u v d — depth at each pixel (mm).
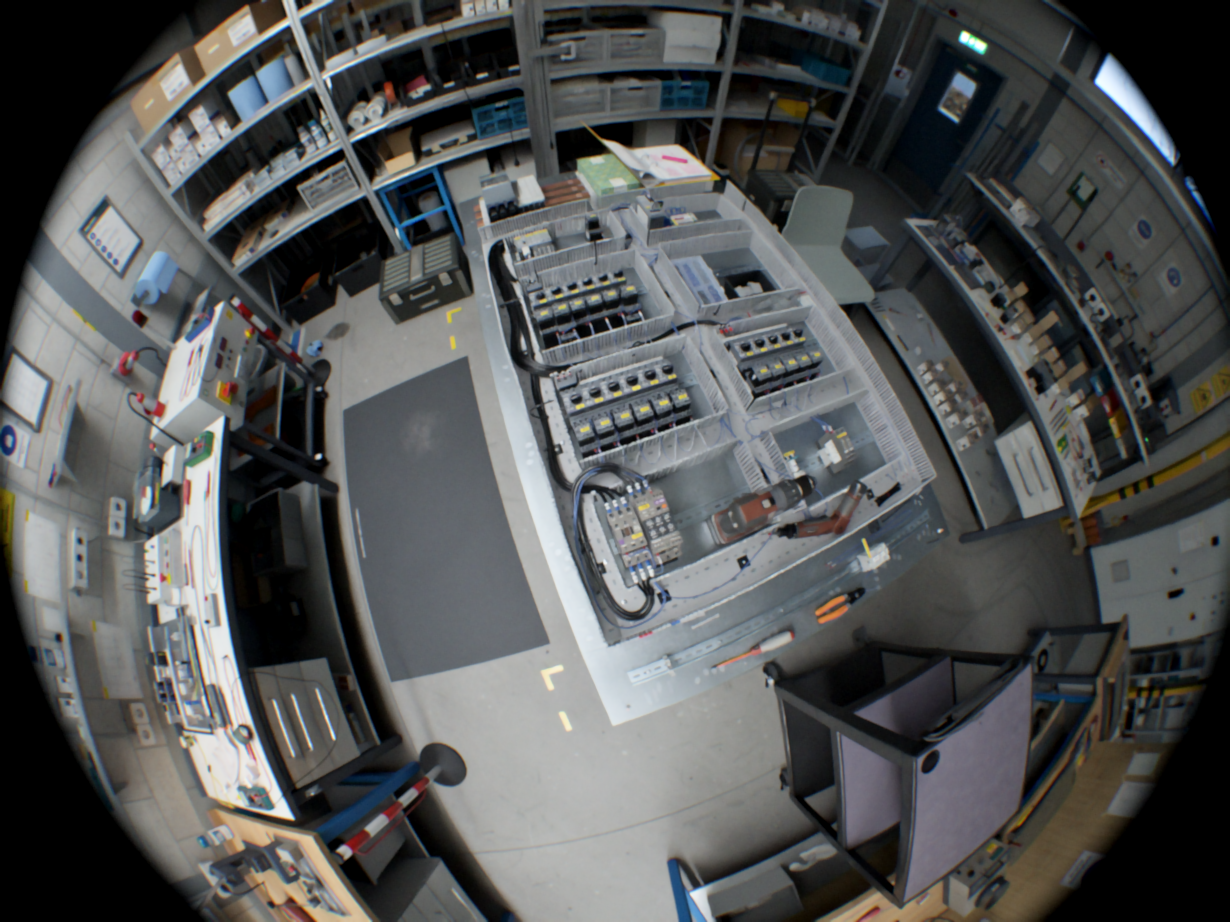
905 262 2517
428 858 915
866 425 963
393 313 2002
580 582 741
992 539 1702
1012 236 1090
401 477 1775
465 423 1882
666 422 860
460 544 1677
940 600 1590
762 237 1211
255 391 1461
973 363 2177
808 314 1087
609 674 747
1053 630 1213
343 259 2155
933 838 392
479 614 1571
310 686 946
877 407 982
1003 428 1989
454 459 1816
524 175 2127
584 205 1247
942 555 1679
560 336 950
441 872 846
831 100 3009
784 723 1250
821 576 823
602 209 1221
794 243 1771
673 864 1088
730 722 1424
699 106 1814
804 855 957
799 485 625
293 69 649
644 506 699
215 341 955
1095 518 1426
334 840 738
